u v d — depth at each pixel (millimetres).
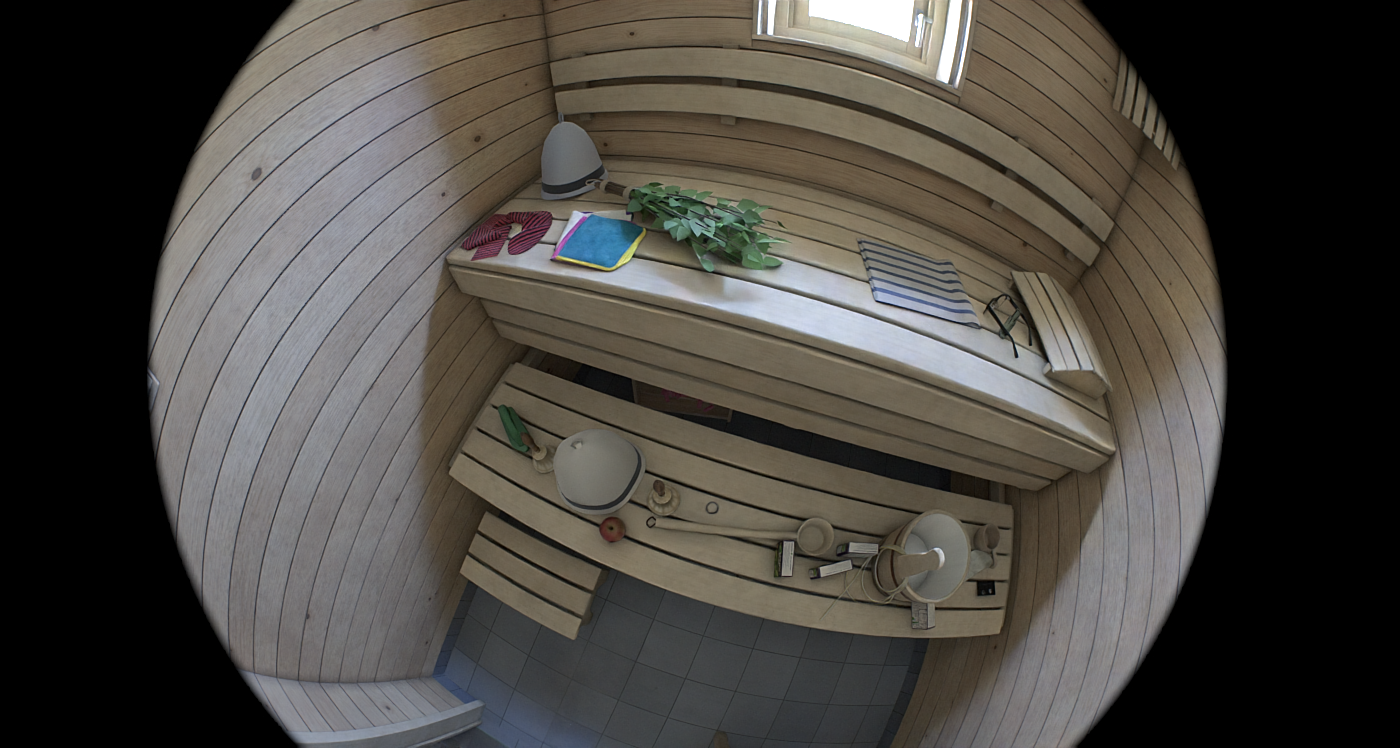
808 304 565
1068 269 569
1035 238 591
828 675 894
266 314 260
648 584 1162
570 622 831
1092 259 455
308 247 324
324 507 429
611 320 667
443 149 559
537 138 843
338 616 389
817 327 535
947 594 487
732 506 806
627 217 711
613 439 752
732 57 587
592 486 709
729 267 621
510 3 437
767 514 790
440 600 848
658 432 924
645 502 814
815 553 688
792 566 650
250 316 222
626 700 866
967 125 472
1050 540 494
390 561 637
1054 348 453
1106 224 347
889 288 590
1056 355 443
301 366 368
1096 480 385
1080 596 271
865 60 499
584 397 988
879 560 651
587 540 755
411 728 340
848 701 803
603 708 837
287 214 246
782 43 542
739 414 1590
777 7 526
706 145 859
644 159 956
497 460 868
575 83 751
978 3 196
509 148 760
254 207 160
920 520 598
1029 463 568
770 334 559
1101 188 310
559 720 778
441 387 814
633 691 893
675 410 1560
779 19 557
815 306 563
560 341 898
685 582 699
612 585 1155
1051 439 429
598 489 719
